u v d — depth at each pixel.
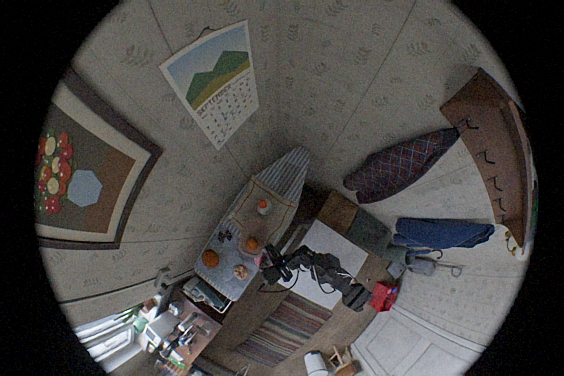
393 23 0.116
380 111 0.429
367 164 0.683
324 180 1.306
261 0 0.157
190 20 0.106
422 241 0.661
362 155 0.721
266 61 0.426
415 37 0.110
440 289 0.730
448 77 0.128
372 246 1.198
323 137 0.801
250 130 0.699
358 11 0.139
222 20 0.162
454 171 0.330
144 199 0.311
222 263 0.752
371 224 1.245
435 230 0.563
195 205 0.618
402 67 0.226
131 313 0.287
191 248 0.774
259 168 1.167
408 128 0.395
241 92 0.443
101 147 0.114
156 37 0.083
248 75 0.405
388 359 0.593
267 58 0.416
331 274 0.407
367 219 1.254
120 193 0.208
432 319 0.560
